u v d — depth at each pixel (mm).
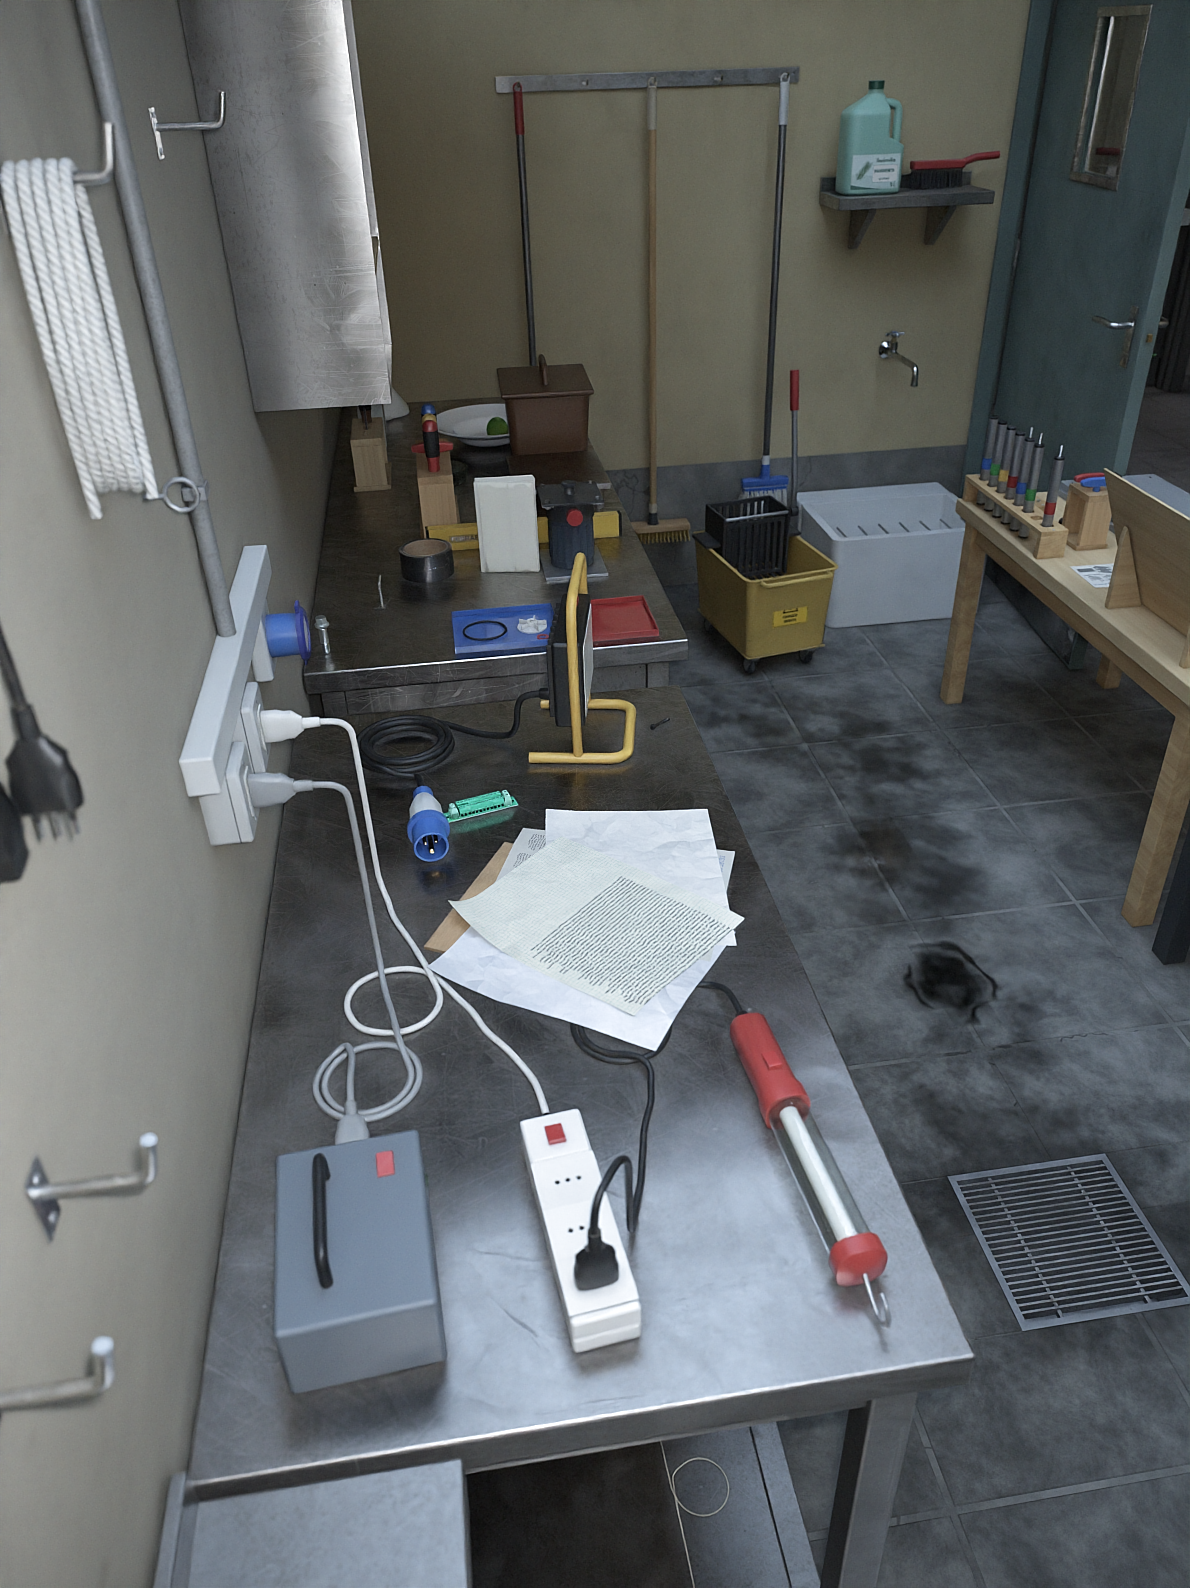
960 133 3671
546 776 1627
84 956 752
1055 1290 1903
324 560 2332
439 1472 838
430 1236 911
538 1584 1366
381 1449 853
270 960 1313
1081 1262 1940
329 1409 879
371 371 1693
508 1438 863
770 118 3569
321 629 1944
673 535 4222
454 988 1267
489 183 3549
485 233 3621
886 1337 916
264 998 1261
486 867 1444
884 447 4191
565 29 3365
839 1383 891
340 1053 1184
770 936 1326
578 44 3390
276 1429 867
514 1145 1085
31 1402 540
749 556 3903
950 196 3577
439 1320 874
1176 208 2964
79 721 790
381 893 1412
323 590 2203
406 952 1319
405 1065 1167
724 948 1311
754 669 3700
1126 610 2601
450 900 1397
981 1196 2041
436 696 2001
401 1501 822
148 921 903
